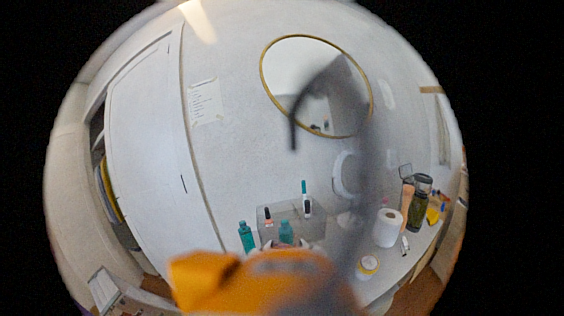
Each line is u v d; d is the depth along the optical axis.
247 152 0.502
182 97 0.418
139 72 0.326
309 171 0.524
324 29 0.246
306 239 0.459
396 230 0.235
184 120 0.446
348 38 0.240
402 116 0.382
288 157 0.507
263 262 0.063
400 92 0.314
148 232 0.651
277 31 0.294
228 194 0.556
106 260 0.568
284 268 0.054
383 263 0.223
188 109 0.439
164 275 0.795
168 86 0.377
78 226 0.322
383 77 0.311
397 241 0.255
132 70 0.303
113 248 0.720
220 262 0.065
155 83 0.374
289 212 0.583
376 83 0.344
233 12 0.213
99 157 0.721
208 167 0.520
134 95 0.381
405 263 0.165
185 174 0.510
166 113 0.438
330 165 0.514
